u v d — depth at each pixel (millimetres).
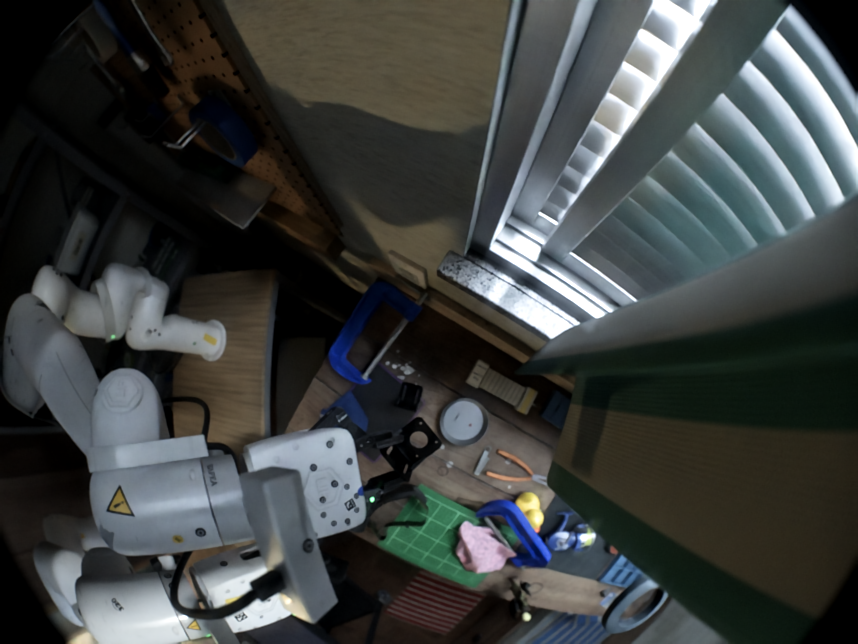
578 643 778
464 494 578
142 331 371
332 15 82
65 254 246
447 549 550
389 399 608
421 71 115
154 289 385
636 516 85
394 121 170
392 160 223
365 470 588
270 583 79
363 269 794
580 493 138
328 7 76
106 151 323
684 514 60
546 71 93
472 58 94
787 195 57
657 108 89
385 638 1182
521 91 114
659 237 183
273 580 81
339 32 96
